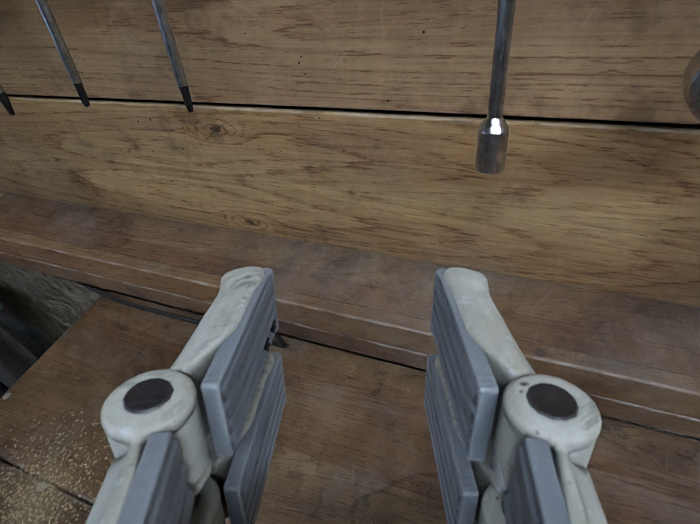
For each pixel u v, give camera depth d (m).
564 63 0.228
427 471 0.468
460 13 0.230
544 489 0.062
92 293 0.806
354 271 0.366
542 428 0.070
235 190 0.391
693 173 0.242
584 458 0.072
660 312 0.298
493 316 0.100
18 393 0.614
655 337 0.285
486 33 0.232
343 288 0.353
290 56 0.282
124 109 0.372
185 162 0.390
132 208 0.472
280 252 0.396
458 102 0.263
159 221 0.458
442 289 0.113
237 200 0.399
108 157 0.426
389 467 0.476
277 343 0.593
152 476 0.064
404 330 0.287
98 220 0.475
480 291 0.109
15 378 0.854
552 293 0.322
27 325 1.142
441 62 0.251
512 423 0.074
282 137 0.330
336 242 0.389
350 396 0.544
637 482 0.434
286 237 0.410
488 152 0.214
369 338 0.309
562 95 0.239
